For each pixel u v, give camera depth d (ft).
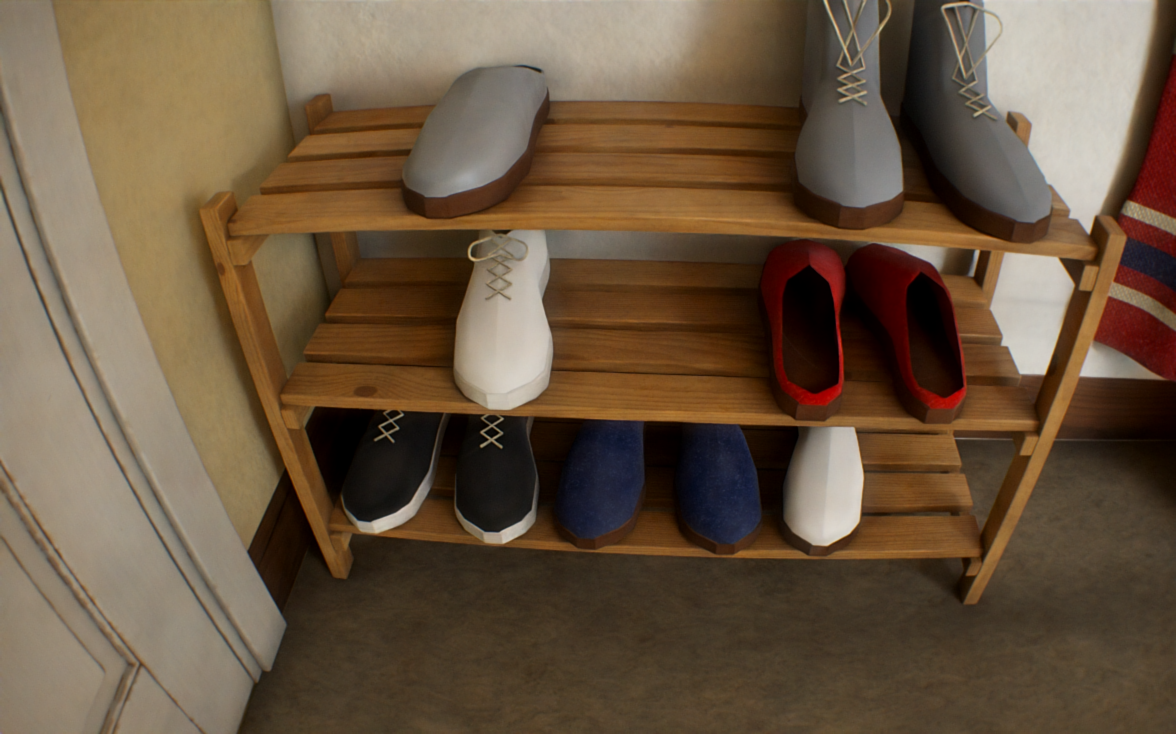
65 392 1.736
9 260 1.482
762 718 2.674
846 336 2.804
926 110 2.280
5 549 1.487
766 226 2.052
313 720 2.662
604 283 3.031
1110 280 1.995
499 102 2.160
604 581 3.181
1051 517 3.299
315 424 3.386
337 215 2.147
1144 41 2.372
